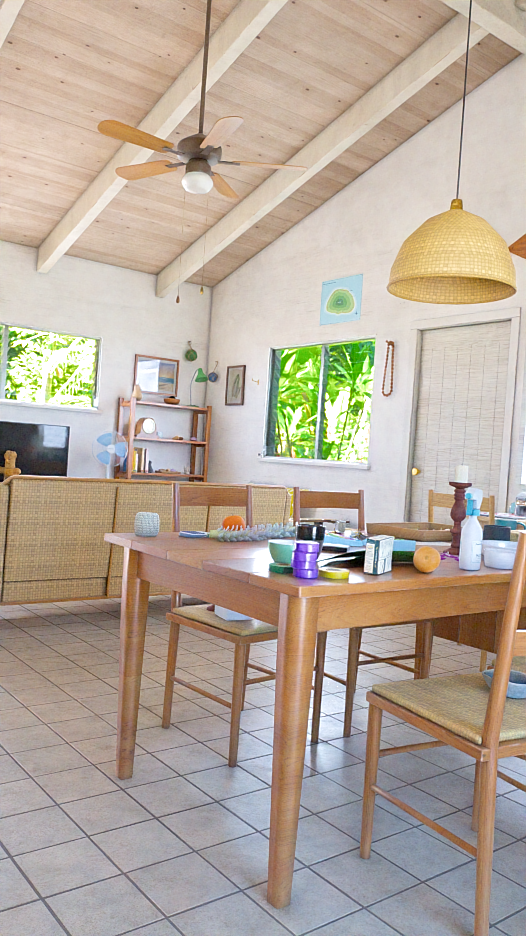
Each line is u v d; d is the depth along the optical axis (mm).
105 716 2857
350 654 2800
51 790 2219
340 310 6380
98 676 3346
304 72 5019
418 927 1676
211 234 6789
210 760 2515
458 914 1735
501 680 1593
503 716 1765
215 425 7813
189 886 1776
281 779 1703
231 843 1986
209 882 1798
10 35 4449
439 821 2188
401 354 5819
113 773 2364
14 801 2135
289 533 2575
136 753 2532
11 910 1638
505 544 2422
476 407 5297
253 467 7266
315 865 1906
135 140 3653
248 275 7455
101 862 1853
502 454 5053
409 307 5773
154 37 4588
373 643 4304
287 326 6939
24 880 1754
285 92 5186
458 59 5055
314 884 1820
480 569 2078
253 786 2339
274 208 6599
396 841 2055
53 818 2054
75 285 7048
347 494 3326
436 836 2098
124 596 2320
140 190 6118
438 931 1666
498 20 4278
